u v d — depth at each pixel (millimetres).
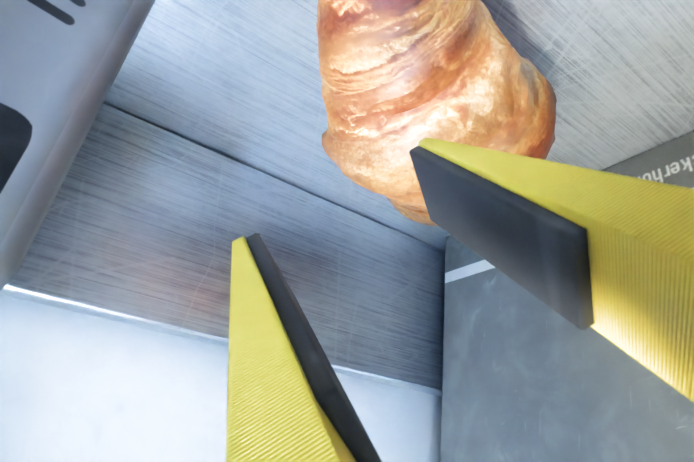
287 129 205
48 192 84
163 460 179
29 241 82
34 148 81
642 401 158
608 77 159
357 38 111
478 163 57
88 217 181
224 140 217
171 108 200
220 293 202
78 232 177
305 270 232
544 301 53
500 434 199
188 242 202
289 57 167
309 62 168
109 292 177
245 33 159
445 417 229
